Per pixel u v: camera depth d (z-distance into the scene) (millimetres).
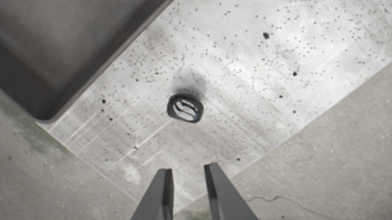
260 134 290
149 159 306
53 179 1459
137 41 271
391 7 251
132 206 1474
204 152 300
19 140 1402
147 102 287
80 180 1446
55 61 276
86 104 292
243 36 264
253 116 285
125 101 288
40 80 275
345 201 1399
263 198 1412
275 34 262
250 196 1411
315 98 277
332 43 262
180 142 298
